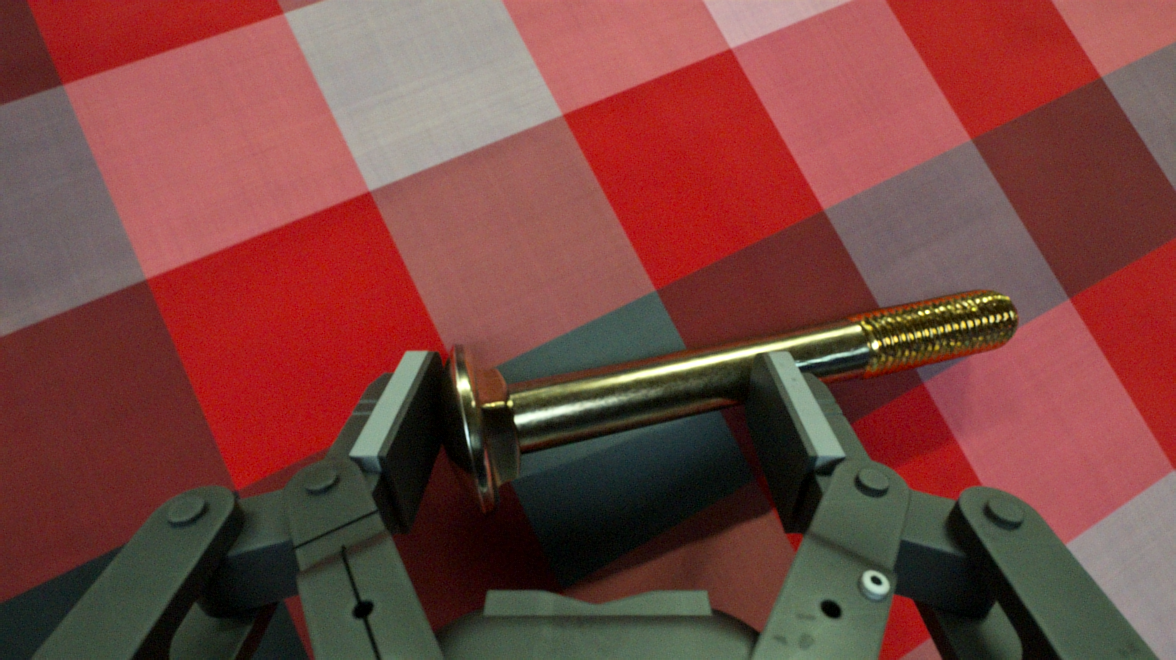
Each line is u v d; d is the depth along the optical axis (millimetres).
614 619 69
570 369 150
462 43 163
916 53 183
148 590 71
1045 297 173
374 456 94
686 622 69
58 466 131
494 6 167
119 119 147
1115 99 190
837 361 137
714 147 168
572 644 66
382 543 72
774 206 167
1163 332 176
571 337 152
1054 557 76
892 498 85
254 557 83
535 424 119
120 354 137
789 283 163
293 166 151
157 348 139
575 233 157
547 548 142
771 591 147
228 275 144
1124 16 197
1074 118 186
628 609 71
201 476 135
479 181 157
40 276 138
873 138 175
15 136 143
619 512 146
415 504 110
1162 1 200
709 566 146
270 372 141
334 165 152
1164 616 159
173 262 143
